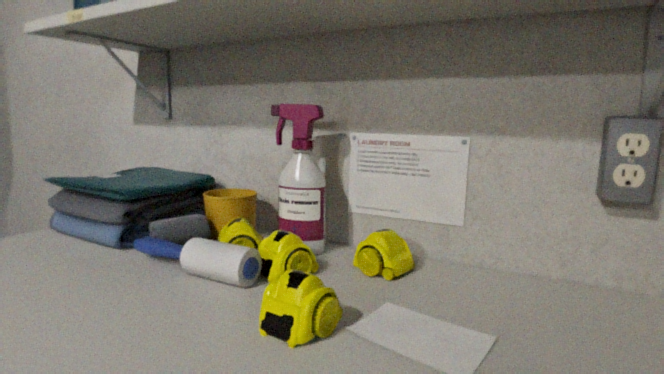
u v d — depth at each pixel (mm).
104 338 379
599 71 498
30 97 1145
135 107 924
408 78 615
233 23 611
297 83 709
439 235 626
